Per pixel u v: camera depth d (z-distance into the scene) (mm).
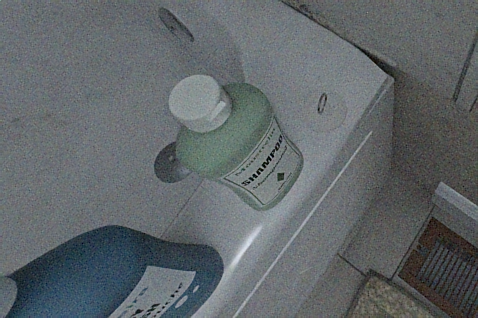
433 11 360
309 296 797
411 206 883
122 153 836
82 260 229
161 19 651
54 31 746
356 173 584
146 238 267
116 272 235
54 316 219
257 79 475
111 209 785
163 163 821
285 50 495
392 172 920
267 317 565
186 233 390
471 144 554
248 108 279
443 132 582
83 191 799
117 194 799
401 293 787
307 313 783
